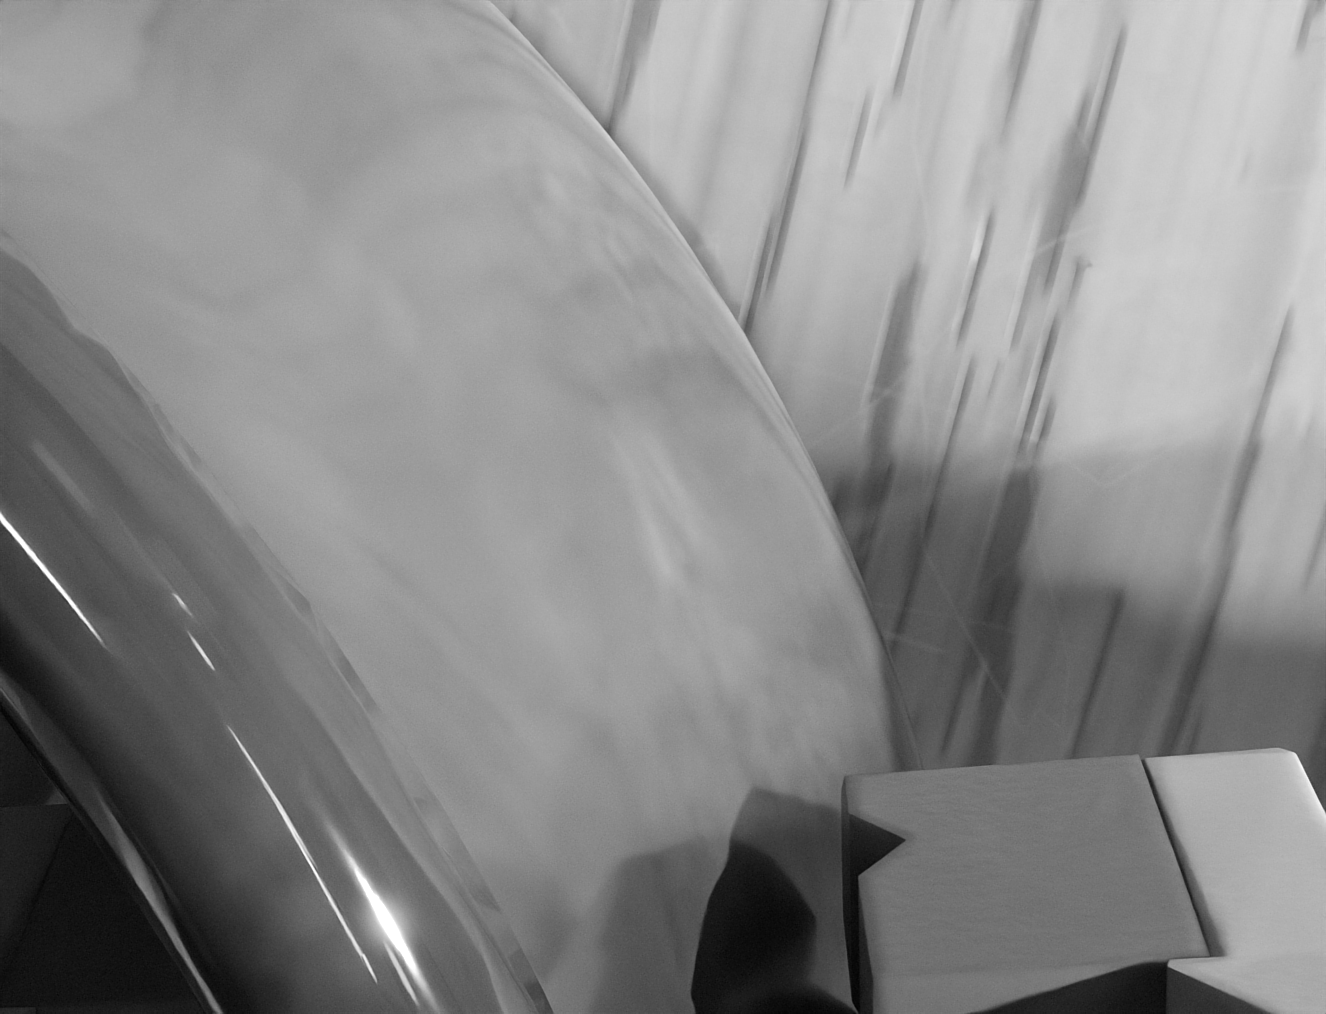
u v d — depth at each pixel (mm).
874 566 148
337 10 105
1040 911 88
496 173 107
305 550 78
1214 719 144
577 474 98
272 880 72
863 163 142
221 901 73
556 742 86
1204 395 139
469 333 97
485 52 113
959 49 139
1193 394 139
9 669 73
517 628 87
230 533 74
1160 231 138
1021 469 144
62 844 99
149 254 82
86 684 72
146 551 72
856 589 119
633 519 101
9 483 72
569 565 94
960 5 138
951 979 85
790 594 111
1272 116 134
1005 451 144
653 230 117
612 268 111
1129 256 138
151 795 72
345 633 77
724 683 102
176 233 84
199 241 85
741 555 109
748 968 96
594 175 115
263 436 80
